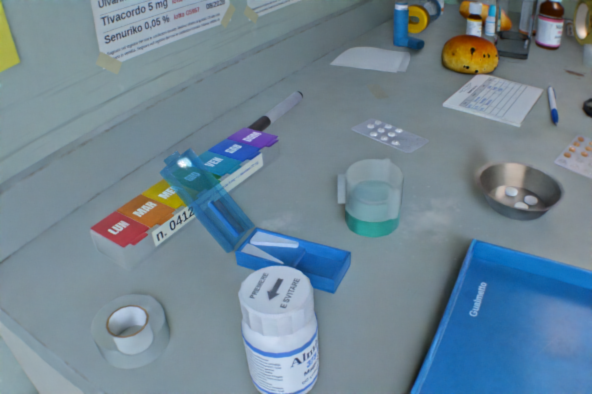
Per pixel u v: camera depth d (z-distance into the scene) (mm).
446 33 910
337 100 638
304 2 742
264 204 447
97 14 432
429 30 929
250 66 638
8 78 372
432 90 658
